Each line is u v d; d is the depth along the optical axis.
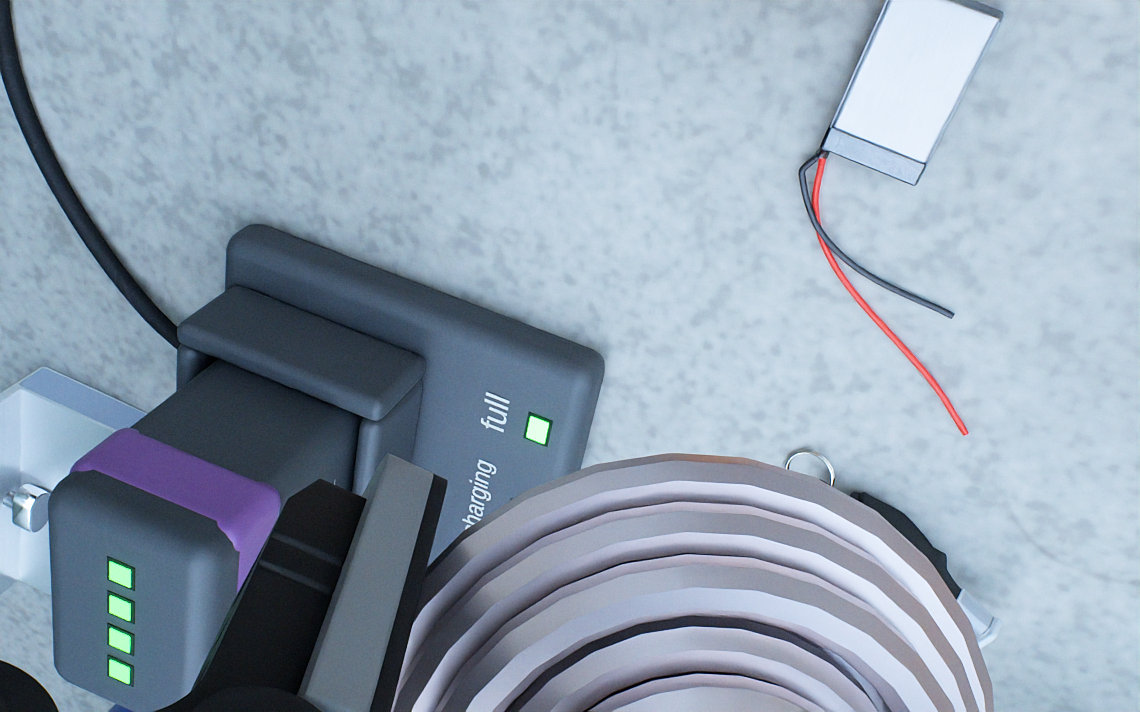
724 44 0.310
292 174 0.380
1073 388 0.320
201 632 0.318
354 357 0.362
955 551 0.356
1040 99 0.290
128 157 0.400
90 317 0.442
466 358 0.365
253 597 0.103
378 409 0.348
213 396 0.352
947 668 0.117
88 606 0.327
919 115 0.294
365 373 0.357
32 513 0.466
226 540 0.310
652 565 0.109
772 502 0.117
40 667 0.558
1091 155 0.292
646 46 0.318
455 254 0.371
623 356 0.366
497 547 0.116
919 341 0.329
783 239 0.330
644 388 0.369
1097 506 0.334
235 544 0.312
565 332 0.370
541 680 0.112
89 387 0.459
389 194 0.370
